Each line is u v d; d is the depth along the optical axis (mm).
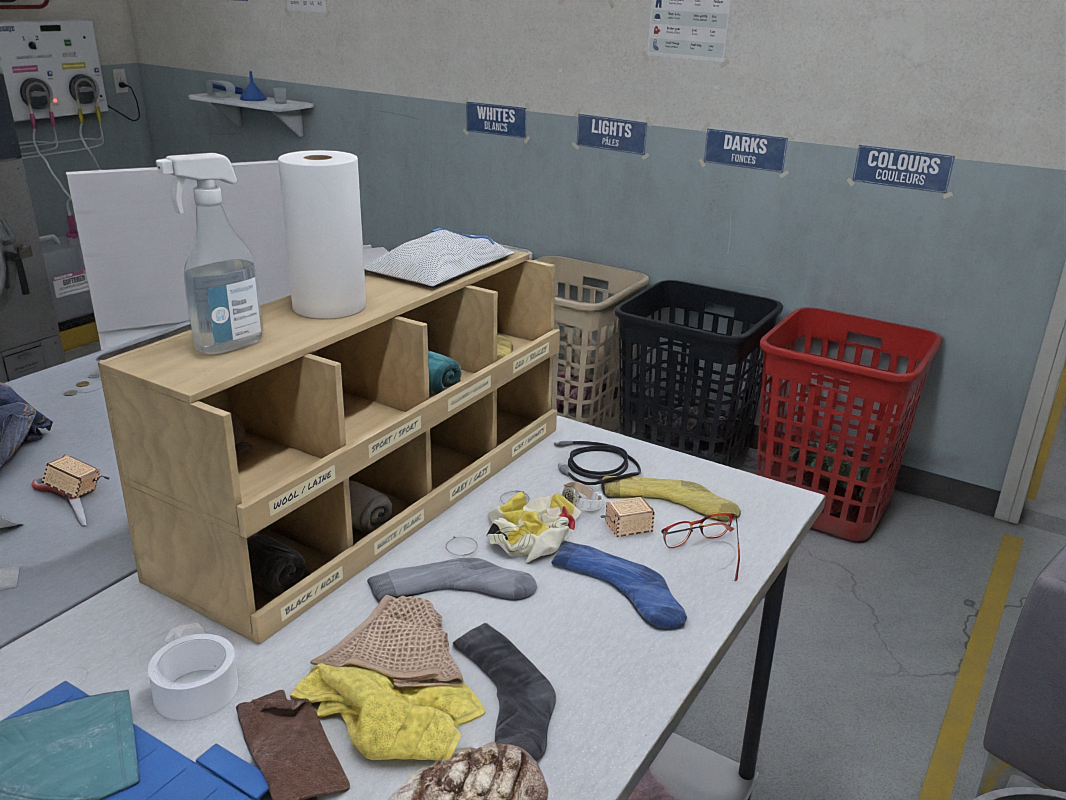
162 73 4840
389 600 1323
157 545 1310
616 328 3806
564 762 1085
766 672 1780
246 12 4381
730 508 1567
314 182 1306
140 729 1101
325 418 1314
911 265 3155
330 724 1131
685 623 1317
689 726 2354
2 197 3409
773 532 1535
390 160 4222
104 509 1554
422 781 933
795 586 2896
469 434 1702
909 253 3145
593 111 3591
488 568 1399
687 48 3310
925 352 3171
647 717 1152
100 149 4857
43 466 1679
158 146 5061
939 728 2375
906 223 3117
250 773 1041
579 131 3653
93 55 4573
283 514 1230
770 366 3031
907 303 3205
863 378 2869
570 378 3811
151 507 1283
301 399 1328
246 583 1224
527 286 1749
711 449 3288
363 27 4045
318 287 1371
